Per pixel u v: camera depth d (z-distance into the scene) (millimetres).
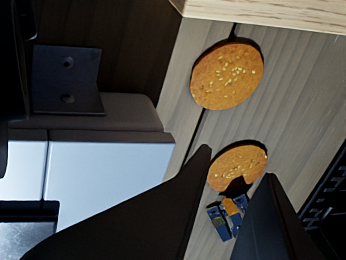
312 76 265
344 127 300
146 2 219
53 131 202
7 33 82
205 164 99
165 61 243
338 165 1324
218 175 307
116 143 203
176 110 267
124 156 209
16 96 87
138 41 233
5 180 208
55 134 200
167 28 230
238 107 273
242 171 308
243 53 243
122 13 221
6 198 216
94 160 207
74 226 63
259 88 265
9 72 84
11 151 197
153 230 68
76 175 212
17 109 91
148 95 257
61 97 222
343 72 267
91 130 207
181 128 277
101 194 224
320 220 1427
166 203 77
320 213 1433
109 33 228
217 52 240
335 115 291
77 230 62
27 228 221
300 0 174
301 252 75
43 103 217
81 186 218
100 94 236
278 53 250
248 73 252
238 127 284
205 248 372
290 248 76
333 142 308
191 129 279
